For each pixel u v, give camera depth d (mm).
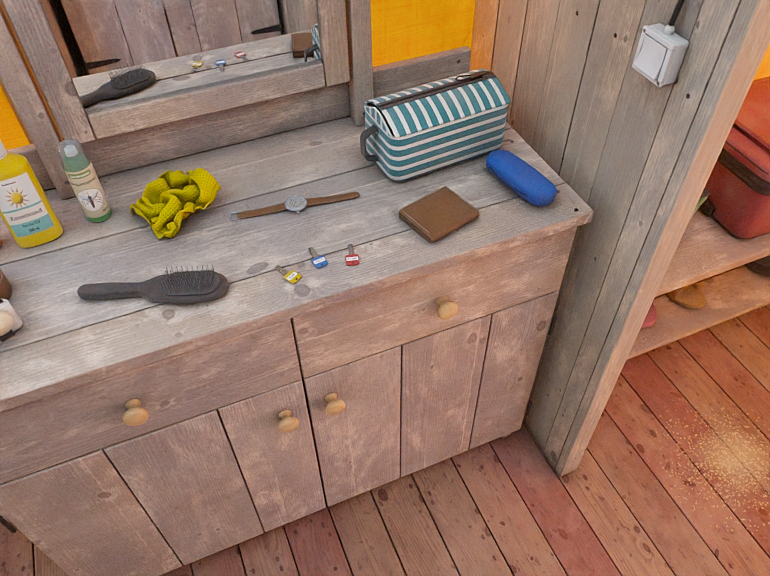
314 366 1154
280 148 1276
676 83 932
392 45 1423
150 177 1219
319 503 1545
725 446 1766
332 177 1212
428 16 1410
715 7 833
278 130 1301
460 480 1710
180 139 1229
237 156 1260
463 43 1500
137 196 1182
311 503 1528
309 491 1481
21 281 1042
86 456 1073
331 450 1388
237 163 1245
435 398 1410
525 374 1503
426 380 1341
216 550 1499
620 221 1149
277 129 1298
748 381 1907
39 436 997
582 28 1089
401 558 1576
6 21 964
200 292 990
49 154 1106
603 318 1291
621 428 1808
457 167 1227
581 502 1665
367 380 1252
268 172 1224
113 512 1219
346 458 1440
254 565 1570
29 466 1036
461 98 1157
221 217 1140
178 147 1239
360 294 1041
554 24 1157
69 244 1099
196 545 1443
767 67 1984
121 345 950
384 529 1625
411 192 1179
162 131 1203
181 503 1294
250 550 1594
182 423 1114
